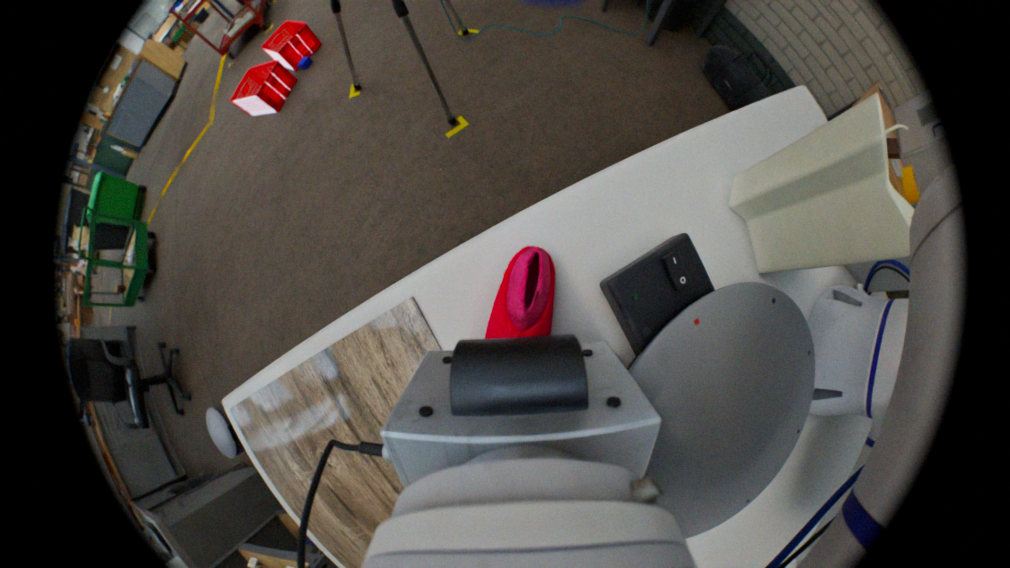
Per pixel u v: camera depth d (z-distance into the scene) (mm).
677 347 179
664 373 178
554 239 243
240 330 1020
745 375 174
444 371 137
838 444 180
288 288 1026
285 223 1050
